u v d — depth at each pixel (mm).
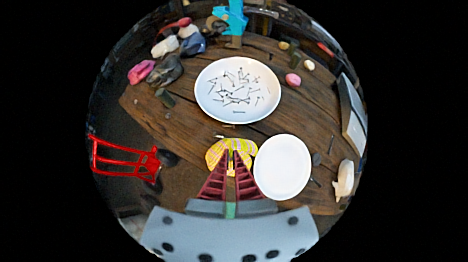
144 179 783
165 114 300
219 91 283
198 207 55
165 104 282
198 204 58
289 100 287
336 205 163
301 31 714
